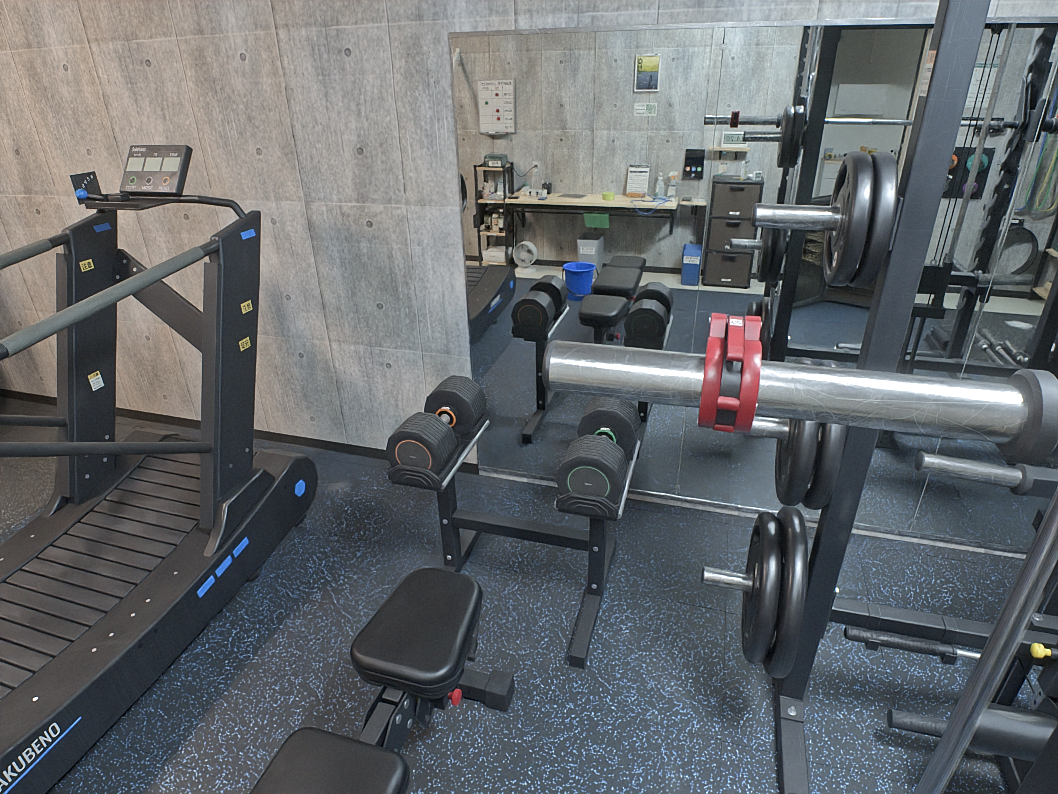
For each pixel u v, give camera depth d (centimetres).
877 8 176.3
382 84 227.5
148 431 265.0
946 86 105.9
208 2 232.2
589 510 180.1
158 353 323.7
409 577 172.7
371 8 216.6
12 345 143.1
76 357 226.7
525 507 273.9
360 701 189.7
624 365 56.5
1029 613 64.9
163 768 171.0
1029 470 137.7
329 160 247.1
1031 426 47.2
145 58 250.1
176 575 201.5
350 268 266.7
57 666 170.0
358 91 231.3
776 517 165.8
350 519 268.8
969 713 72.8
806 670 172.8
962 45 102.7
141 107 260.9
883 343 128.1
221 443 212.1
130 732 180.8
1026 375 49.0
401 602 164.5
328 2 219.8
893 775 165.2
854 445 139.7
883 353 129.0
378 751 127.8
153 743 177.7
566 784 166.0
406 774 124.9
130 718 184.9
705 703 186.7
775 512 259.0
